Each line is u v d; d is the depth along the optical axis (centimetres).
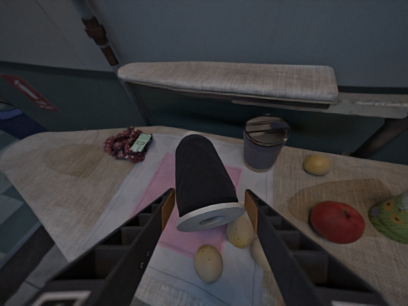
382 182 35.1
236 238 28.4
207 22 39.0
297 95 30.6
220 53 43.7
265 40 38.2
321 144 56.9
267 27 36.2
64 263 116.0
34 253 123.0
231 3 35.0
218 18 37.7
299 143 59.7
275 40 37.6
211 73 37.7
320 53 36.9
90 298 5.2
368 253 28.5
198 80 36.6
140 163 45.8
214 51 43.7
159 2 39.1
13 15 56.3
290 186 36.9
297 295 6.4
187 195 14.6
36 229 133.2
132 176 43.4
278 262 8.1
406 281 26.3
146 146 47.8
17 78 85.5
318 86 30.3
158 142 49.8
